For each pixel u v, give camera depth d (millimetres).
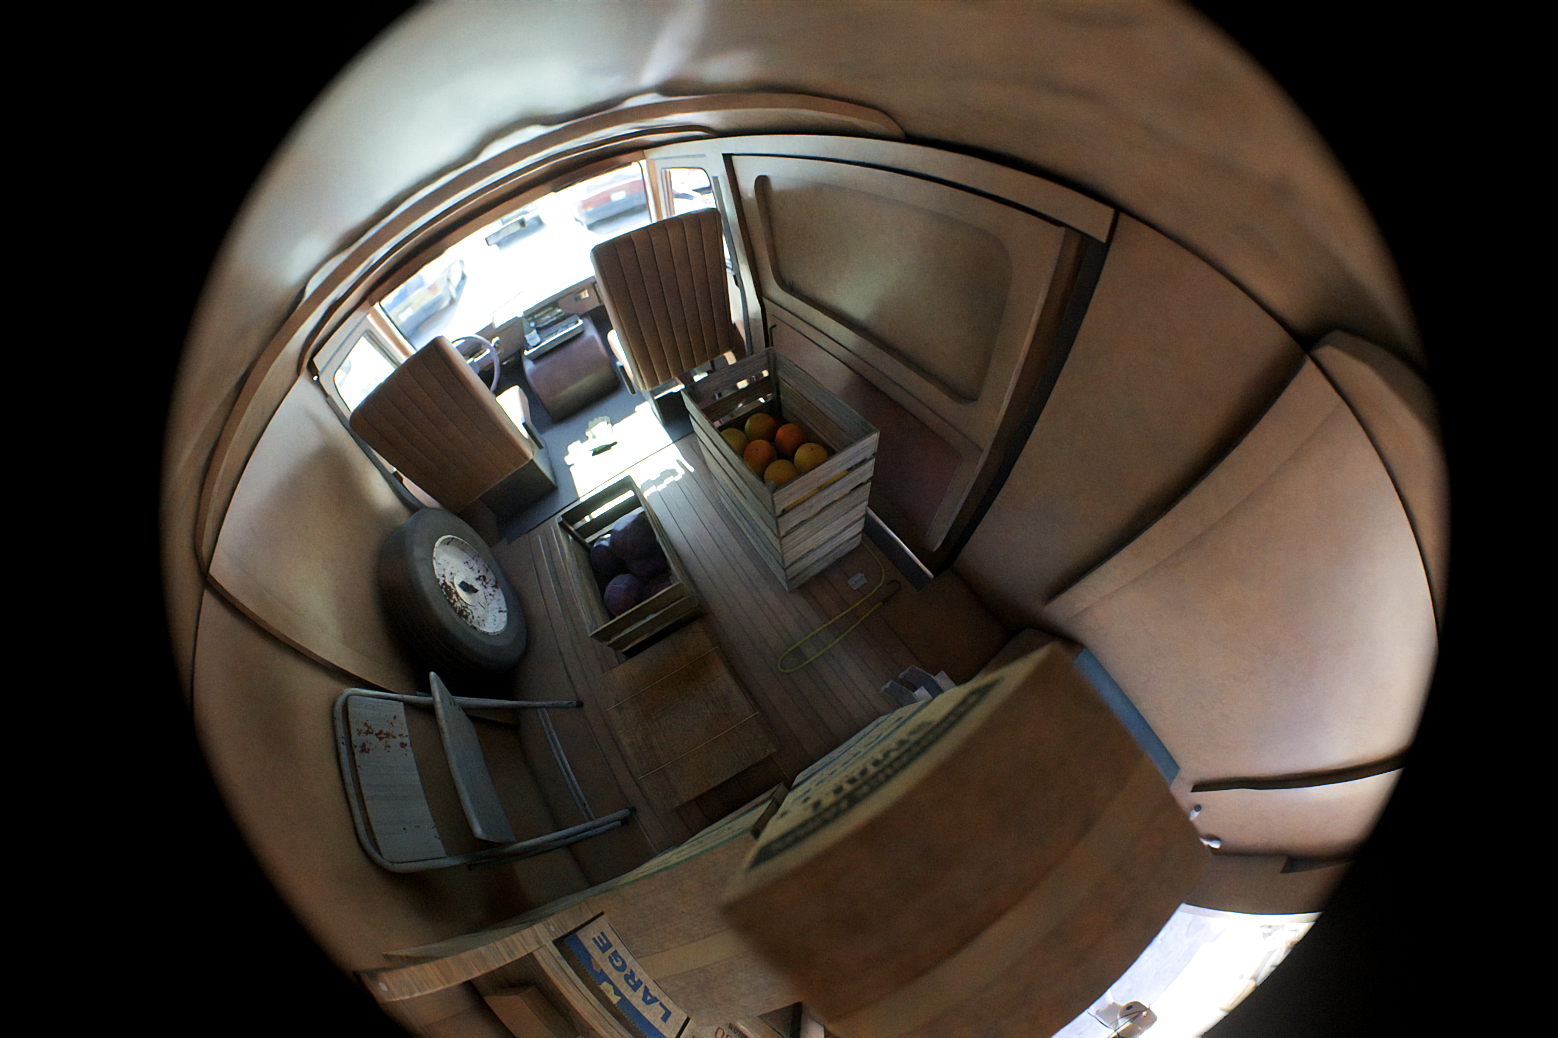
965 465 993
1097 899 134
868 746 569
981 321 688
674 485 1624
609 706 1074
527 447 1305
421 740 590
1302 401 176
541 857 704
